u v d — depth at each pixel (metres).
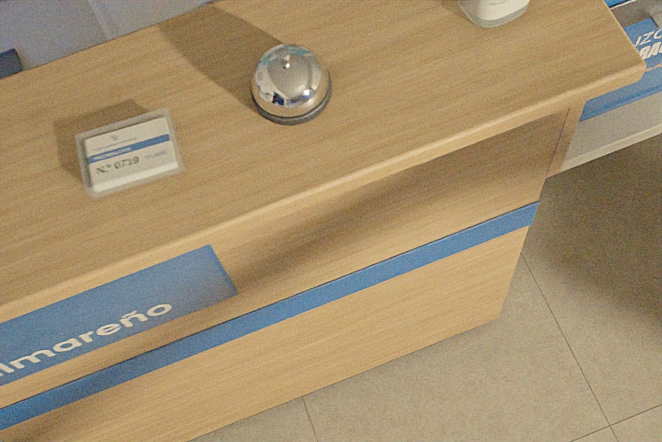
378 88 0.839
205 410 1.535
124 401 1.321
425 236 1.168
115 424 1.410
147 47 0.889
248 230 0.949
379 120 0.823
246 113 0.841
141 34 0.897
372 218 1.047
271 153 0.819
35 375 1.094
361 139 0.815
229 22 0.892
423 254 1.217
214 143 0.830
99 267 0.784
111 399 1.289
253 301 1.146
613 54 0.829
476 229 1.207
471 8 0.840
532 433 1.723
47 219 0.812
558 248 1.888
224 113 0.844
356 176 0.802
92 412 1.311
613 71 0.820
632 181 1.940
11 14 1.358
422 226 1.131
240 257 1.005
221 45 0.880
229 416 1.635
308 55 0.809
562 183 1.955
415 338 1.631
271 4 0.897
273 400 1.650
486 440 1.726
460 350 1.811
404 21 0.871
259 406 1.652
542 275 1.865
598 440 1.704
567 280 1.854
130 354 1.152
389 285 1.296
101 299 0.957
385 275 1.237
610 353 1.777
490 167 1.041
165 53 0.883
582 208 1.924
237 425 1.789
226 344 1.260
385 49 0.858
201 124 0.841
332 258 1.114
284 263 1.070
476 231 1.214
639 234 1.883
